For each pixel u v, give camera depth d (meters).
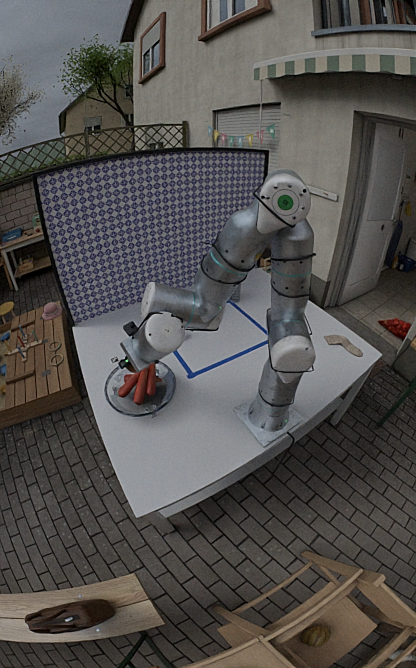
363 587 0.375
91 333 1.302
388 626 0.336
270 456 1.239
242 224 0.498
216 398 1.005
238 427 0.899
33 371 1.633
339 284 2.583
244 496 1.251
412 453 1.305
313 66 1.292
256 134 2.446
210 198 1.405
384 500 1.088
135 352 0.677
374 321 2.545
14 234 2.818
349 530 0.987
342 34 1.019
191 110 3.353
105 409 0.941
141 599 0.500
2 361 1.842
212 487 1.107
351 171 1.810
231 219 0.519
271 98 2.067
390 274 3.527
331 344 1.239
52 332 2.042
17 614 0.270
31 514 0.991
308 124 1.885
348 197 1.970
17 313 2.624
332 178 1.957
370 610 0.397
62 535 0.940
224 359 1.175
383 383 1.860
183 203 1.338
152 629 0.560
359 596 0.617
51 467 1.289
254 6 1.354
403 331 2.254
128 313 1.445
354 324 2.503
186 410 0.958
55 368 1.717
